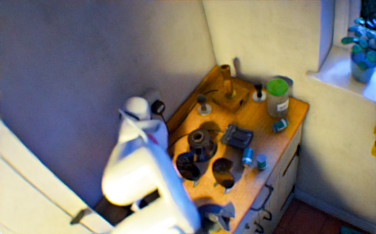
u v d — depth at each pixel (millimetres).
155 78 1119
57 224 608
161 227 515
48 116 811
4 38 625
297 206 1845
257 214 1247
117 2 858
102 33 860
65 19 745
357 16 990
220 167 1027
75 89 855
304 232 1728
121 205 1103
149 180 572
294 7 928
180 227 511
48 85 777
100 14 828
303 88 1180
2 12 593
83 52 832
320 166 1492
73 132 903
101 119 978
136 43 982
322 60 1079
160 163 567
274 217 1606
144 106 875
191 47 1223
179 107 1297
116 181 576
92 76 889
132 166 573
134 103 878
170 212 515
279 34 1057
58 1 706
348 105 1080
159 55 1091
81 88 872
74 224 642
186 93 1310
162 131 792
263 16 1042
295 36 1017
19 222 522
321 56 1046
